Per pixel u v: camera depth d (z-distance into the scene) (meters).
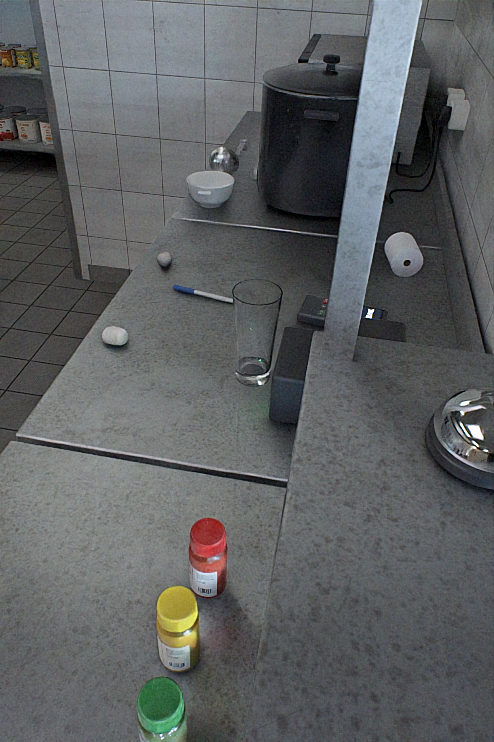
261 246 1.362
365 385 0.498
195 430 0.871
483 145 1.277
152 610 0.645
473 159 1.359
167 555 0.701
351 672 0.308
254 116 2.236
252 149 1.922
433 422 0.437
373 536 0.376
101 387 0.942
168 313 1.122
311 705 0.294
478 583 0.352
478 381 0.508
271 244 1.372
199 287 1.204
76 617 0.636
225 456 0.832
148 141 2.474
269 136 1.423
